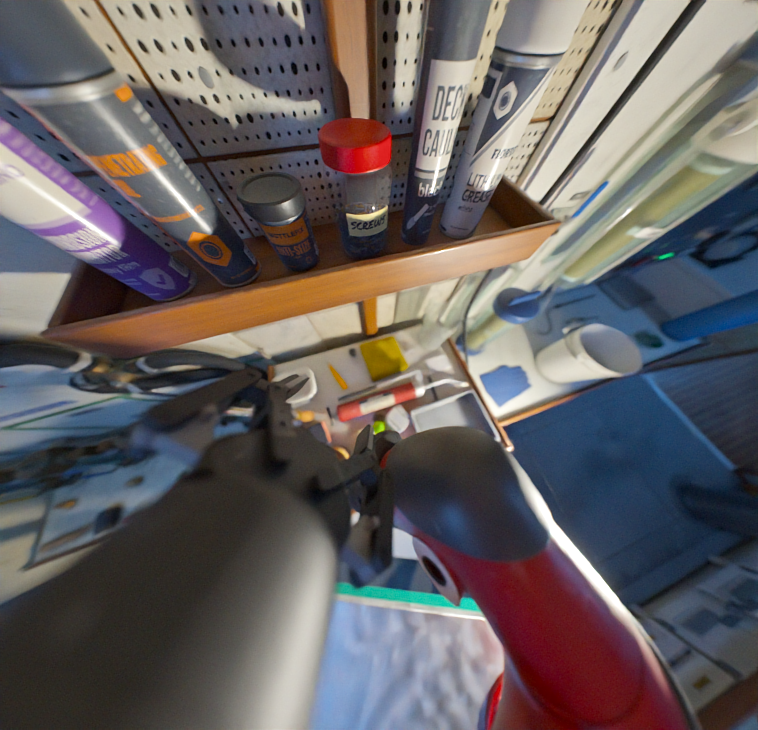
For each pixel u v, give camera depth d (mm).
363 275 210
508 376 708
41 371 364
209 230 177
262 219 178
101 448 625
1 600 712
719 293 744
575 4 124
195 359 419
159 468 912
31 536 805
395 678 359
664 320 835
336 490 91
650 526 1156
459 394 528
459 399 553
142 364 379
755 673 684
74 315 178
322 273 193
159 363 390
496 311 514
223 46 148
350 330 625
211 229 178
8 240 197
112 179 131
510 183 276
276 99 177
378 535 87
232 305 191
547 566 91
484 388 691
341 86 167
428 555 121
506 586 90
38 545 791
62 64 94
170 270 207
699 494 1146
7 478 589
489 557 89
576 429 1387
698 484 1234
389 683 357
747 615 849
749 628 805
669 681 86
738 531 1041
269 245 269
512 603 89
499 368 721
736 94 291
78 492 868
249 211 176
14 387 379
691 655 798
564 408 1450
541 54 140
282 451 79
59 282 244
